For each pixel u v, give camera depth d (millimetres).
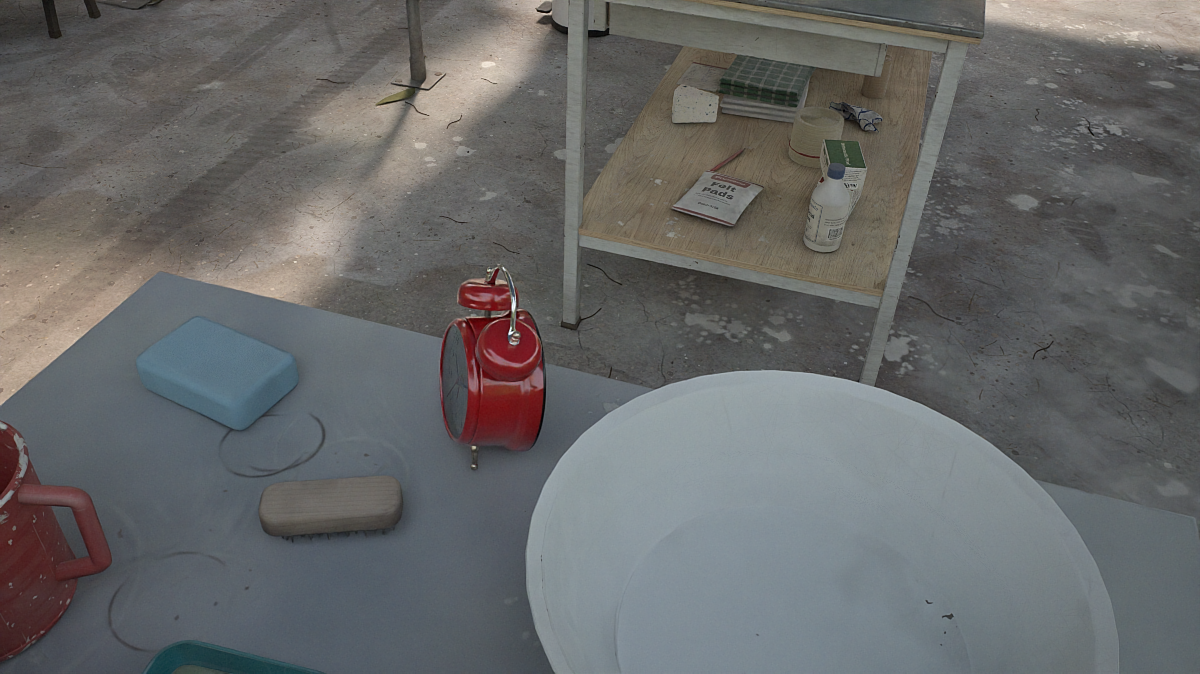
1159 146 2979
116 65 3154
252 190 2589
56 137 2774
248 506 716
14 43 3256
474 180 2671
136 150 2733
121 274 2281
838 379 697
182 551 683
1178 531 730
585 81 1842
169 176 2630
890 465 688
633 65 3297
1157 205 2703
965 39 1557
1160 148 2969
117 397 800
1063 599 578
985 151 2911
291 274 2305
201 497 721
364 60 3249
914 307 2294
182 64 3177
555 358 2105
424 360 850
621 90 3144
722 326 2212
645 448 675
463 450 768
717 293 2309
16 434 605
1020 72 3371
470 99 3053
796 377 699
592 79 3199
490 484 742
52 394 800
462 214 2536
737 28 1820
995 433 1973
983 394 2064
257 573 671
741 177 2208
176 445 761
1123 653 647
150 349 793
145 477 734
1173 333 2253
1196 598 683
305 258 2357
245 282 2274
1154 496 1855
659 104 2480
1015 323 2261
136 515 706
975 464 651
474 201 2587
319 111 2954
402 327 2167
